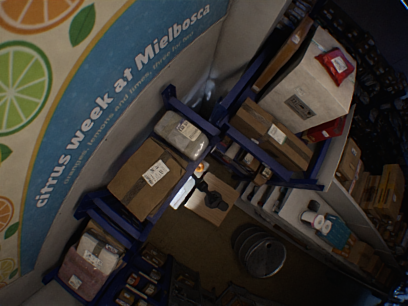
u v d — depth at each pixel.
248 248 2.004
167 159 0.839
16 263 0.374
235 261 2.653
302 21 0.749
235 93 1.015
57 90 0.334
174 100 0.969
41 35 0.194
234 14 0.883
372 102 2.167
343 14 1.839
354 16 1.690
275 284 2.642
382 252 1.112
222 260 2.636
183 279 2.061
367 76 1.810
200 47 1.024
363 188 1.114
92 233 0.776
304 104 0.841
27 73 0.218
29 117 0.286
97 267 0.691
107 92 0.549
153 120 1.234
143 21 0.441
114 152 0.962
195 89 1.683
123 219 0.850
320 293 2.676
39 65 0.237
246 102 1.021
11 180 0.293
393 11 0.926
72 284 0.694
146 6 0.395
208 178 1.918
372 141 2.620
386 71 1.453
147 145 0.836
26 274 0.465
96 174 0.898
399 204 0.761
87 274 0.734
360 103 2.293
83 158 0.655
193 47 0.938
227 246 2.682
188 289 1.943
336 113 0.714
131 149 1.203
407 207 2.611
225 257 2.649
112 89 0.564
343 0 1.598
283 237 2.631
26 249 0.449
